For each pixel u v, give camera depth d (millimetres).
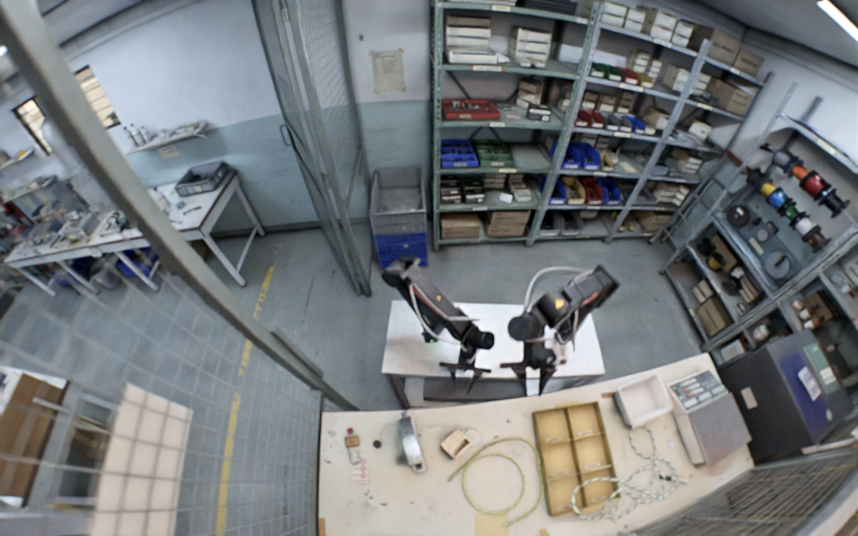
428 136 2155
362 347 2001
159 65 1292
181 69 1371
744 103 1449
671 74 1571
